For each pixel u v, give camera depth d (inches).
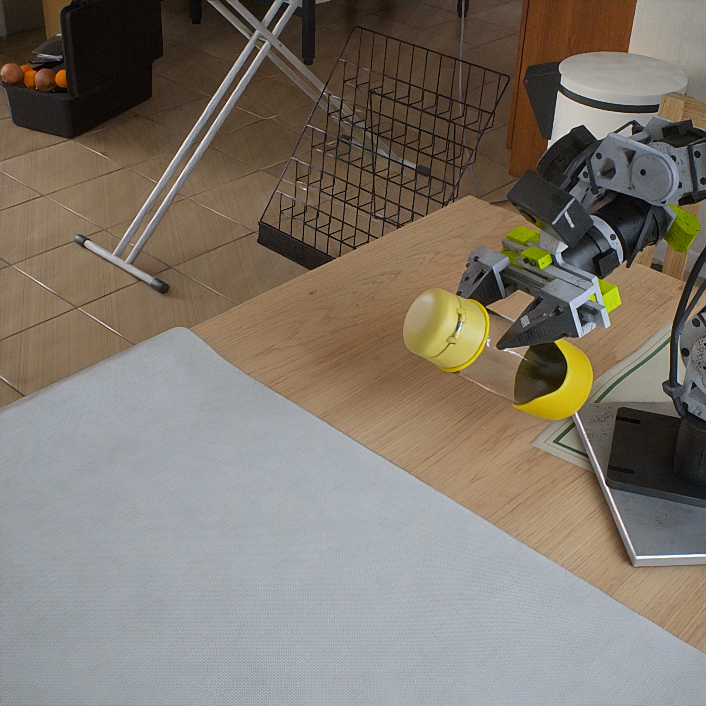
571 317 38.43
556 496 42.51
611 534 40.81
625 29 119.78
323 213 115.71
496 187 135.59
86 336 104.65
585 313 38.30
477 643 36.08
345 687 34.42
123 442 44.29
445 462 44.03
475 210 63.23
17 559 38.62
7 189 130.76
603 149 40.08
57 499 41.30
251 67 116.48
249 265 117.21
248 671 34.83
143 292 111.82
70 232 122.20
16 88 142.70
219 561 38.86
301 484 42.46
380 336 51.69
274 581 38.13
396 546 39.76
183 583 37.92
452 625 36.70
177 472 42.83
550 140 106.12
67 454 43.51
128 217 125.66
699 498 41.25
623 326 53.13
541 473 43.64
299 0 117.26
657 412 46.40
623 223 41.18
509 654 35.74
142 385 47.22
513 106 134.36
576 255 40.58
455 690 34.46
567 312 38.32
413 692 34.34
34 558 38.69
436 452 44.55
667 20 109.98
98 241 120.63
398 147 145.05
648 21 111.46
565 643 36.20
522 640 36.25
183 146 116.91
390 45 180.27
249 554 39.20
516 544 40.12
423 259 58.13
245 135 146.81
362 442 44.94
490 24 191.65
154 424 45.34
